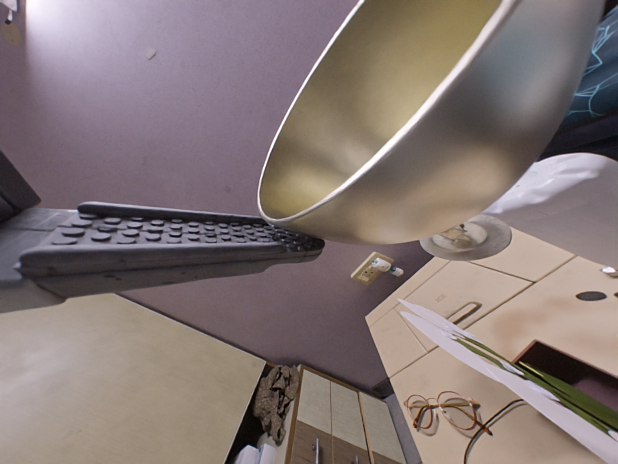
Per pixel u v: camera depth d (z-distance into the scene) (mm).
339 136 77
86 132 646
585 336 193
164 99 572
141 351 681
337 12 448
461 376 262
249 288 761
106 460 431
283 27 473
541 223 129
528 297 257
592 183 102
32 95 632
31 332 600
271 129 554
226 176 622
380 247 622
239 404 650
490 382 232
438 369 295
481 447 204
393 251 620
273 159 74
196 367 707
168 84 557
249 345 870
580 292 217
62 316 683
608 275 208
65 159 694
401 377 340
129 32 528
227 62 516
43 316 658
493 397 221
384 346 428
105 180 697
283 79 509
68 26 546
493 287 307
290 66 497
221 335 877
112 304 812
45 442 420
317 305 738
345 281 684
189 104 566
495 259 336
